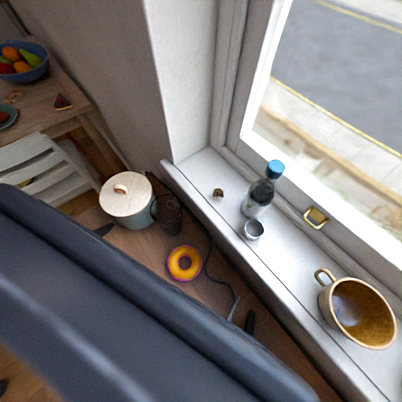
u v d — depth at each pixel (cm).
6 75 93.4
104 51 45.0
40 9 76.1
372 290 33.5
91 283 21.1
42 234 26.7
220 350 20.8
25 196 29.7
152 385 10.5
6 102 95.7
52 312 11.2
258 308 52.6
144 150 73.3
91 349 10.3
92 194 158.5
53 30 80.1
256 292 60.3
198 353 21.1
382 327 32.4
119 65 42.4
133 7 25.9
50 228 26.8
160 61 29.8
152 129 49.9
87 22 43.1
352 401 46.2
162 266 57.4
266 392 19.5
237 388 18.8
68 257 25.7
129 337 14.2
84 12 41.1
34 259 17.7
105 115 102.6
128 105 55.1
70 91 102.2
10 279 12.1
